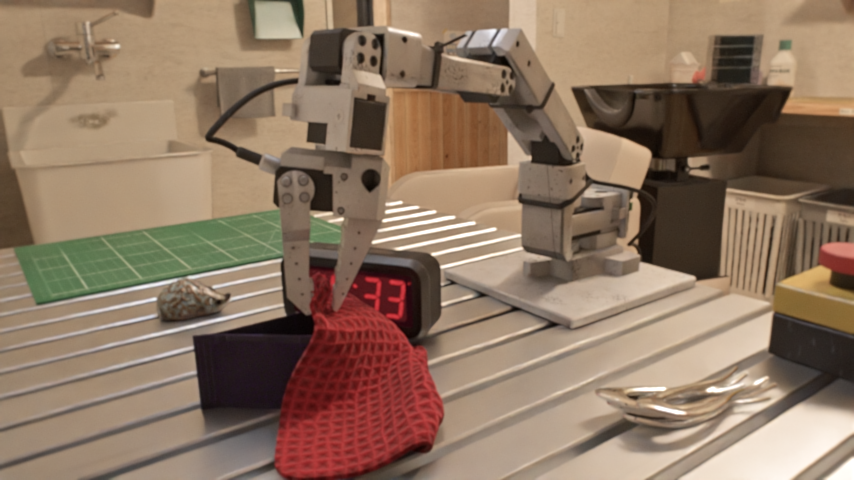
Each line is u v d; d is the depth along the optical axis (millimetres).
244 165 2240
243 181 2249
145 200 1684
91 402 426
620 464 347
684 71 3071
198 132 2133
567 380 440
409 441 344
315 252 518
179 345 508
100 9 1910
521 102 555
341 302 414
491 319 548
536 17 2809
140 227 1694
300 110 402
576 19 2949
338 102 377
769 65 2905
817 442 364
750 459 349
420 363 442
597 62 3076
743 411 397
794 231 2610
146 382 449
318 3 2270
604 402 411
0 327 550
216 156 2181
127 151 1979
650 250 2115
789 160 2896
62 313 580
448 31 3993
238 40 2145
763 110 2003
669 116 1913
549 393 423
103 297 619
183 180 1724
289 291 404
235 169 2225
